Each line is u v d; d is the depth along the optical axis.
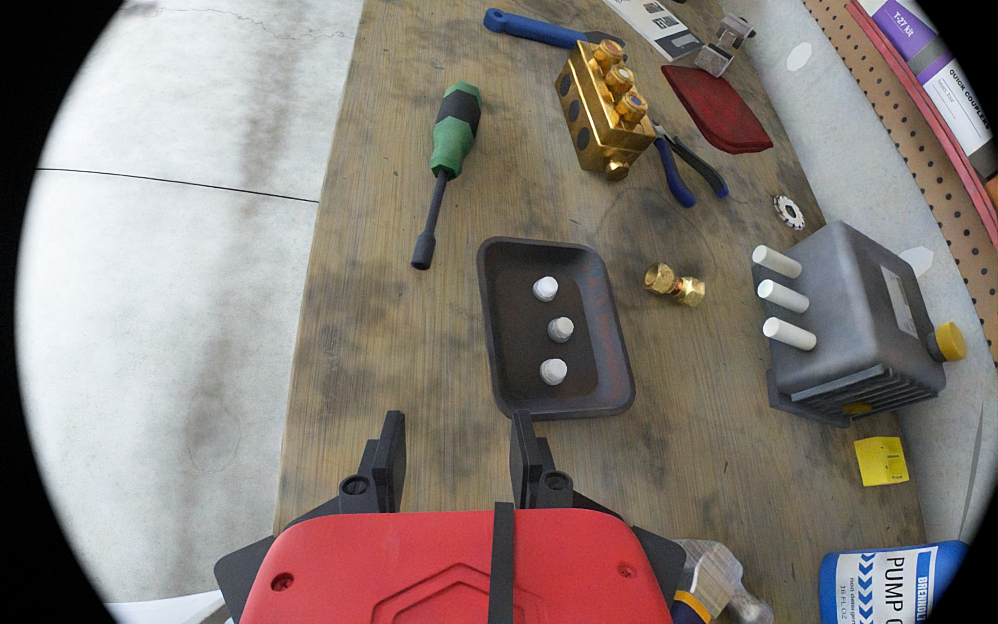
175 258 1.095
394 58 0.423
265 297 1.150
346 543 0.105
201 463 0.941
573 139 0.464
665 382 0.383
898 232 0.527
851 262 0.368
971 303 0.436
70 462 0.820
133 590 0.778
